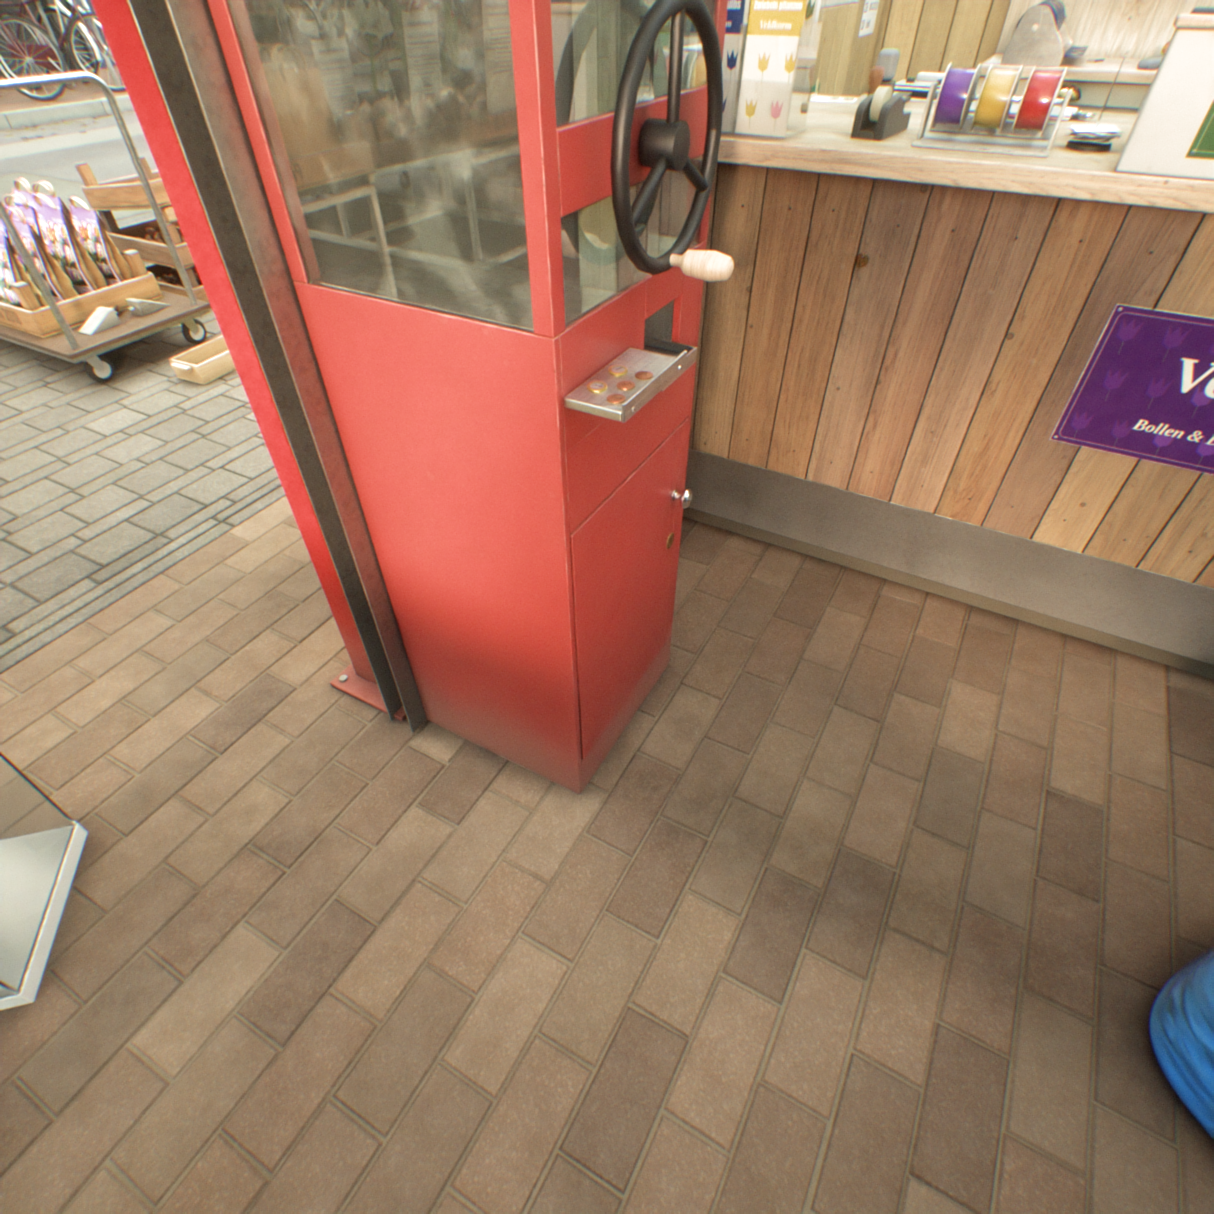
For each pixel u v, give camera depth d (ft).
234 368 8.914
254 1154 3.046
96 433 7.787
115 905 3.863
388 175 2.944
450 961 3.629
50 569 6.014
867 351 4.693
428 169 2.778
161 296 9.375
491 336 2.447
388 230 3.042
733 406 5.442
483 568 3.344
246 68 2.271
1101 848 4.072
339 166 2.730
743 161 4.256
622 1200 2.932
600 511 3.121
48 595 5.765
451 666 4.127
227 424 7.905
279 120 2.464
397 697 4.737
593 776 4.447
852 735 4.666
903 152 3.878
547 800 4.321
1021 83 7.565
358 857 4.056
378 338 2.729
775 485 5.692
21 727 4.764
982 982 3.537
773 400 5.246
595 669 3.779
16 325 8.535
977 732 4.681
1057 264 3.901
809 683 5.006
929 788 4.365
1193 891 3.874
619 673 4.173
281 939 3.717
